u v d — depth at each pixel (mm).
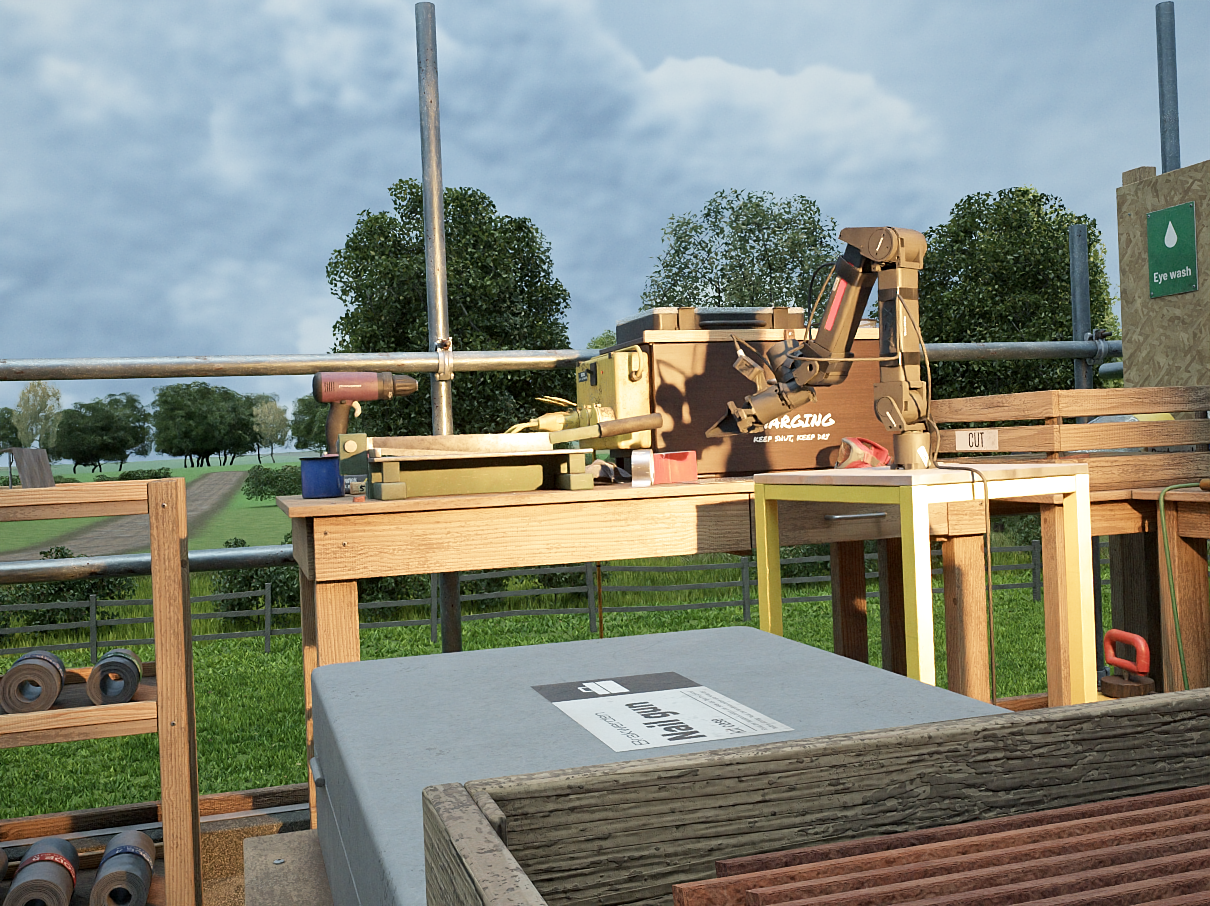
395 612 24753
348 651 2022
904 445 1918
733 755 420
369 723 757
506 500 2068
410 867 491
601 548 2136
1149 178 3058
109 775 13013
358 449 2149
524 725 734
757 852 420
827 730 690
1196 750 478
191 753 2405
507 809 393
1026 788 454
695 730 702
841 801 430
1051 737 457
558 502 2098
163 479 2394
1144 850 371
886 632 2903
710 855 415
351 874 662
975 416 2528
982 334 45383
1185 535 2226
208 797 2625
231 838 2518
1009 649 18107
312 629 2471
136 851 2203
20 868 2128
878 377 2602
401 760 663
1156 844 374
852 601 2848
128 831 2312
